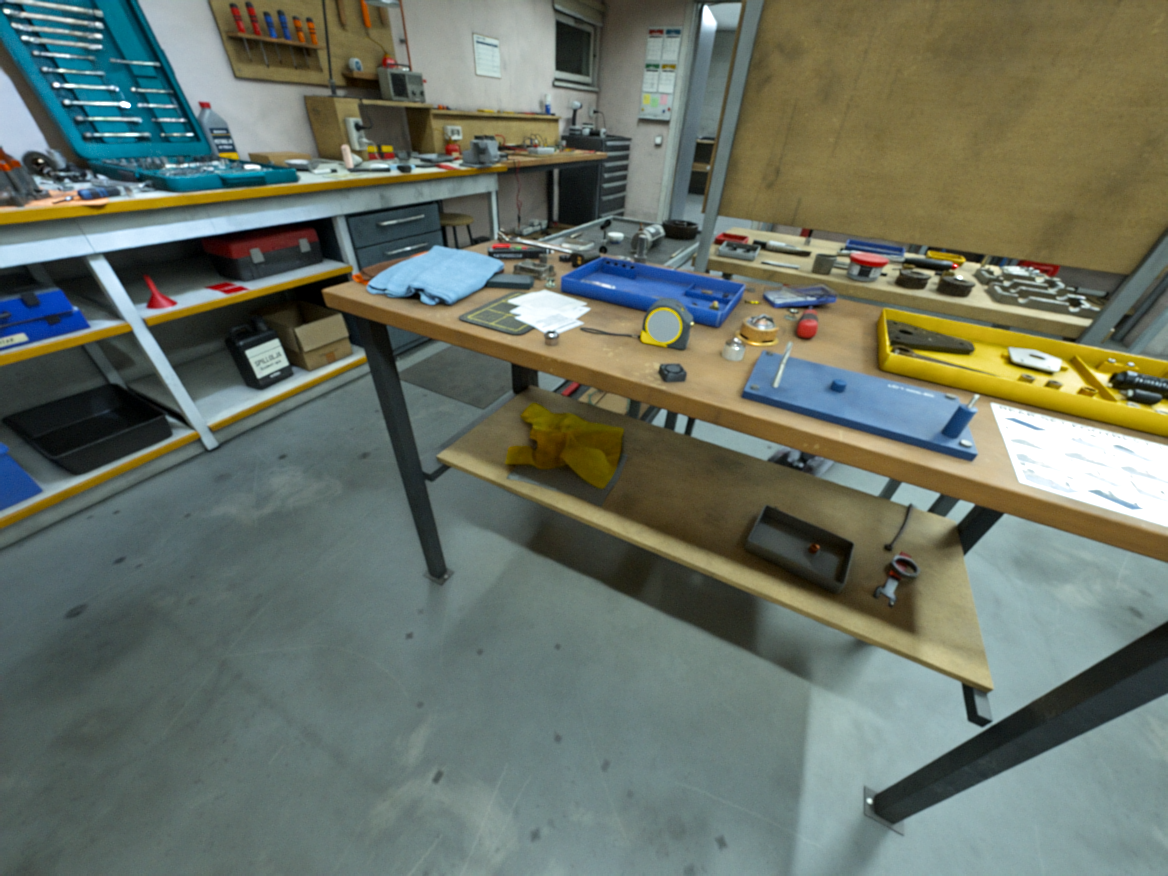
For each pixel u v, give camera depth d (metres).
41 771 0.942
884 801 0.944
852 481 1.881
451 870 0.857
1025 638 1.332
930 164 0.875
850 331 0.794
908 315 0.805
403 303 0.776
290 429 1.942
